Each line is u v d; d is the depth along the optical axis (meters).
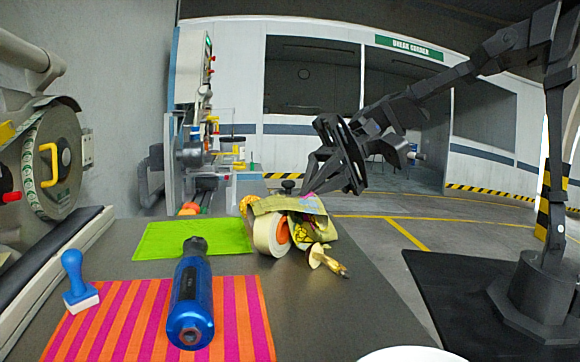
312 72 7.899
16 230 0.315
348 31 4.032
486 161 5.218
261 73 4.240
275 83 7.935
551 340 0.359
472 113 6.342
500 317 0.429
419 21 7.252
